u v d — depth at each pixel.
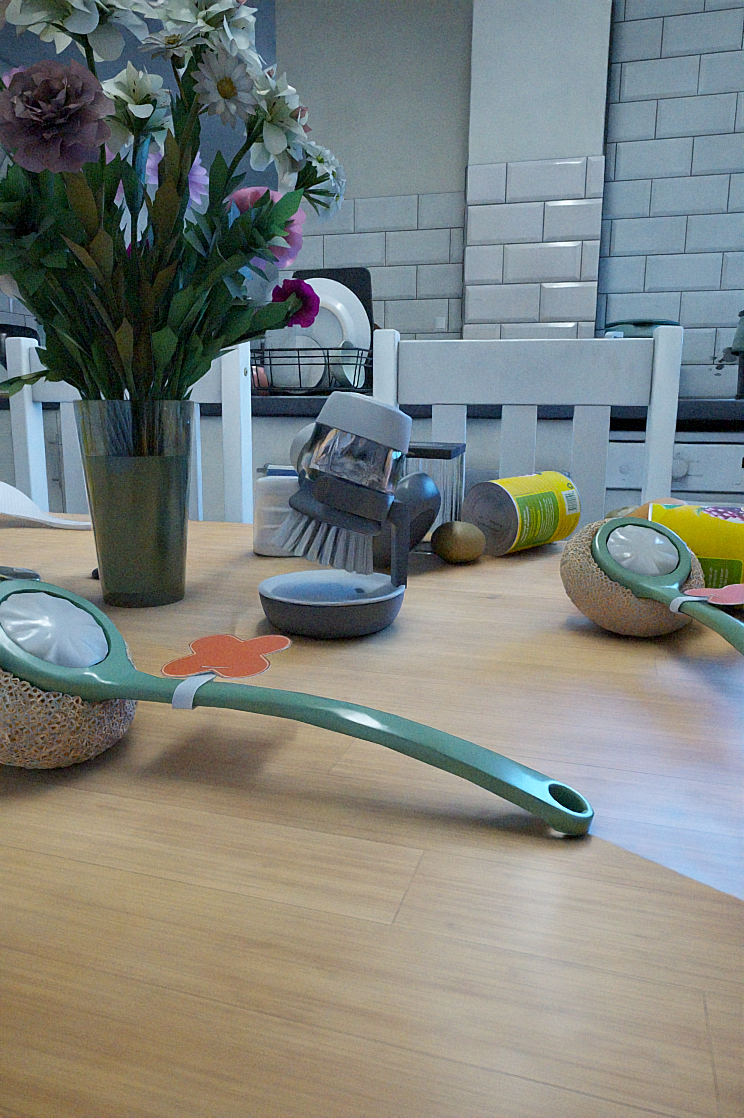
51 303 0.562
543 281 2.065
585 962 0.216
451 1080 0.178
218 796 0.305
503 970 0.212
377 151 2.365
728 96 2.089
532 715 0.386
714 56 2.080
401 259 2.399
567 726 0.373
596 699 0.408
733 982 0.208
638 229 2.206
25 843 0.272
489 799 0.304
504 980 0.209
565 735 0.363
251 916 0.234
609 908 0.239
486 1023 0.194
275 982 0.208
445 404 1.114
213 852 0.267
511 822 0.287
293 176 0.613
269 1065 0.182
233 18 0.529
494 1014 0.197
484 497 0.785
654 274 2.216
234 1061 0.183
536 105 1.995
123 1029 0.192
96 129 0.419
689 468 1.643
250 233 0.523
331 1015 0.196
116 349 0.534
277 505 0.770
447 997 0.203
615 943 0.223
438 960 0.216
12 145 0.417
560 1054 0.185
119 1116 0.168
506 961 0.216
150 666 0.455
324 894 0.245
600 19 1.921
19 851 0.267
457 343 1.093
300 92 2.394
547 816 0.275
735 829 0.284
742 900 0.243
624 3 2.115
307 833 0.279
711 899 0.243
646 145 2.162
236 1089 0.175
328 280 1.923
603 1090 0.175
